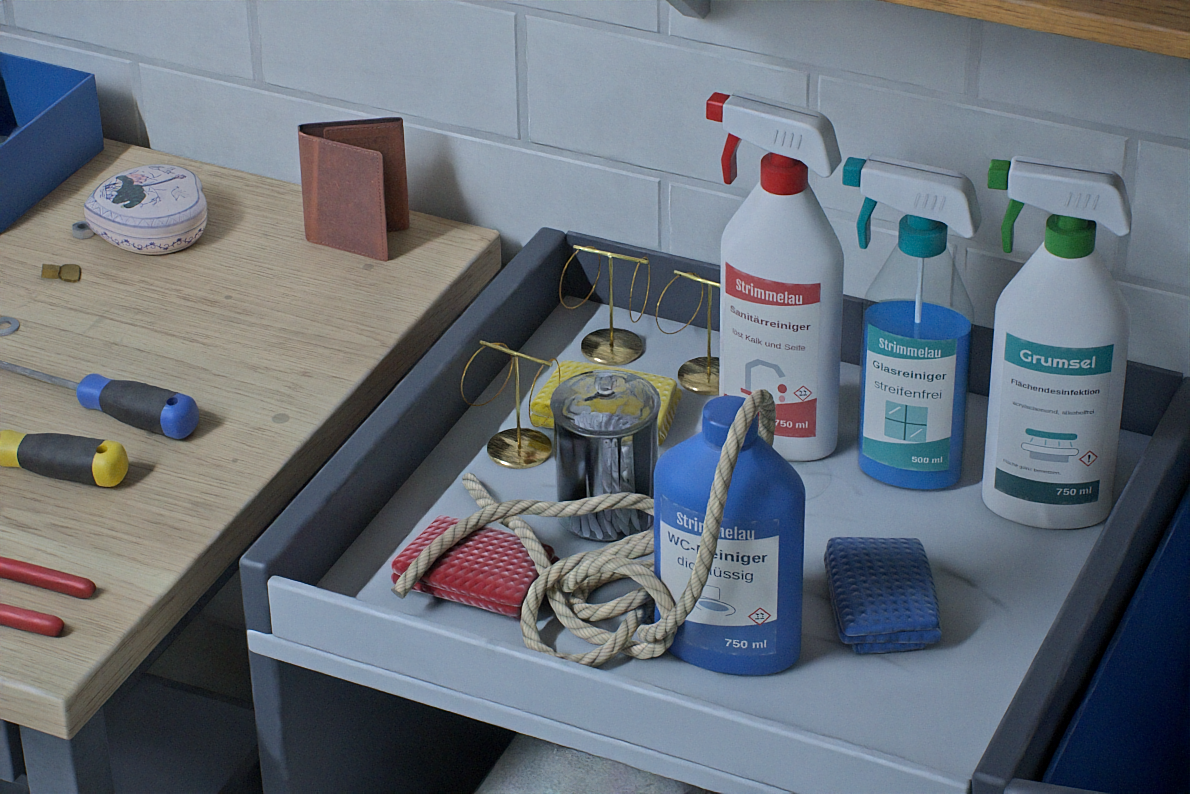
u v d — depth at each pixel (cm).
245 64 249.1
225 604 287.2
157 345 231.0
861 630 200.0
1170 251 219.5
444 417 222.7
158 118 256.8
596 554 204.0
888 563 205.0
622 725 193.7
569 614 203.2
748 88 228.1
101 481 214.3
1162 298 222.0
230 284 238.1
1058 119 217.8
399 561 206.6
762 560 193.8
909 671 200.0
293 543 204.0
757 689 198.8
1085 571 199.1
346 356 229.2
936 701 197.4
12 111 258.7
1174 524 209.7
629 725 193.5
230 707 267.4
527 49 235.3
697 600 194.4
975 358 225.1
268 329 232.5
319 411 223.1
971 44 217.6
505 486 218.1
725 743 190.5
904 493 216.5
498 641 195.6
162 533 211.0
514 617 205.2
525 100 238.4
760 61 226.4
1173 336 223.3
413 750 232.4
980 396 226.6
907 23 218.8
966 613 205.0
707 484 191.8
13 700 198.5
